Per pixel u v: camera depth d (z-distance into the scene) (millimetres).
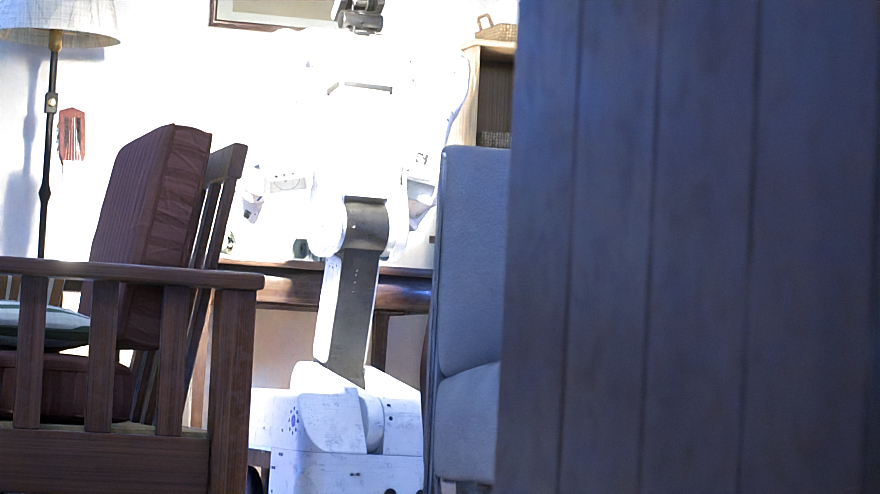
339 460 5276
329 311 5722
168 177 4394
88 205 6786
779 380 838
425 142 5747
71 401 4311
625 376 1000
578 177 1083
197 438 4301
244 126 6938
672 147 964
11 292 4924
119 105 6827
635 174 1006
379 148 5741
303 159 5640
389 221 5704
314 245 5702
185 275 4262
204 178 4422
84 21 6393
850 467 774
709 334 909
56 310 4451
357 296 5720
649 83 996
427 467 2903
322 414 5312
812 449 806
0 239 6703
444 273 2909
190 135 4409
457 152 2925
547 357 1110
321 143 7007
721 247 903
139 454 4266
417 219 6004
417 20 7117
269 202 6950
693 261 931
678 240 949
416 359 7063
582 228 1072
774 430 839
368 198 5733
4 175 6715
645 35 1005
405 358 7053
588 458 1040
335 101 5787
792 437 823
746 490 861
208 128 6905
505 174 2928
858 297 778
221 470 4289
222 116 6919
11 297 4927
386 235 5700
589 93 1075
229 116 6926
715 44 923
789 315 834
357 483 5291
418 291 6273
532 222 1148
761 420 852
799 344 823
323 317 5757
